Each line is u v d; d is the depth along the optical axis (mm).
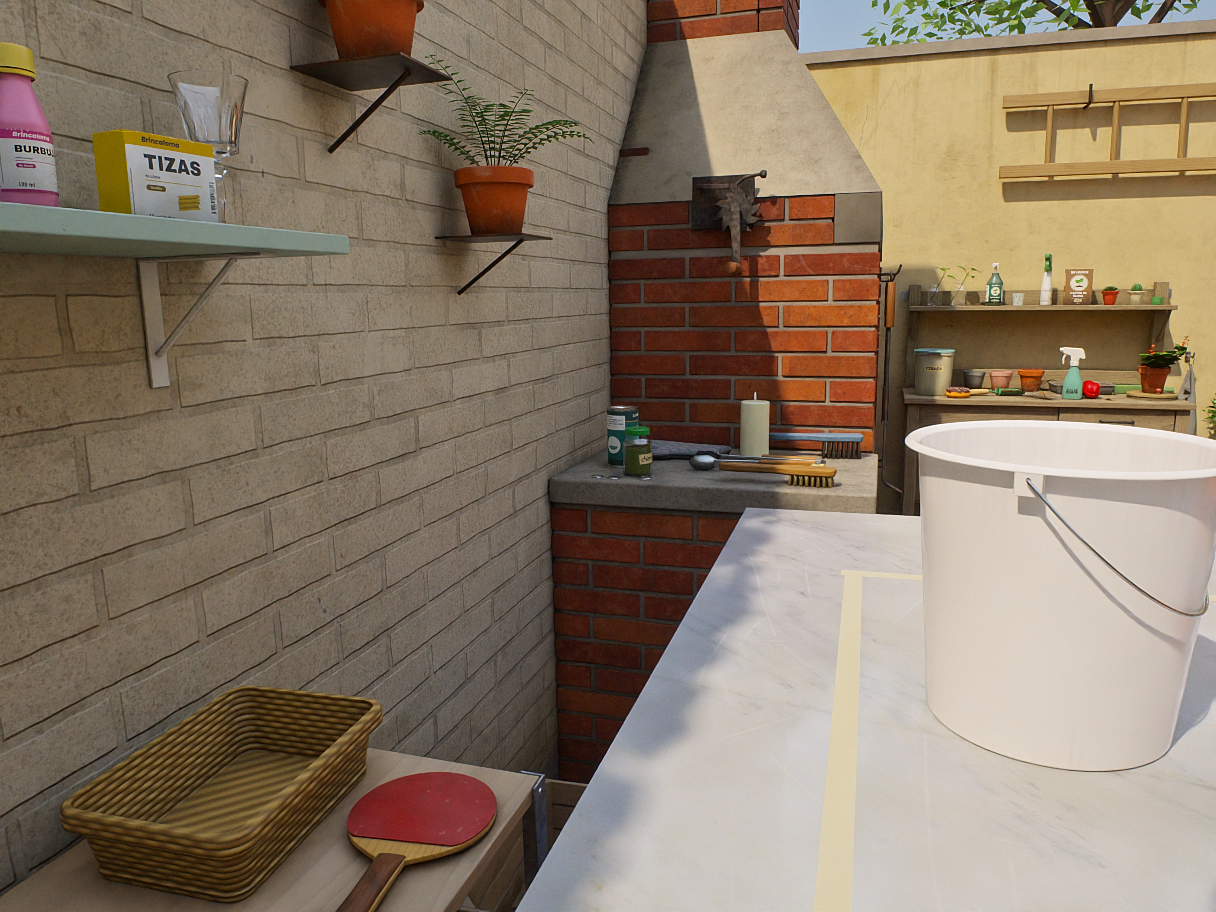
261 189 1074
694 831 637
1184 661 697
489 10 1657
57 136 801
